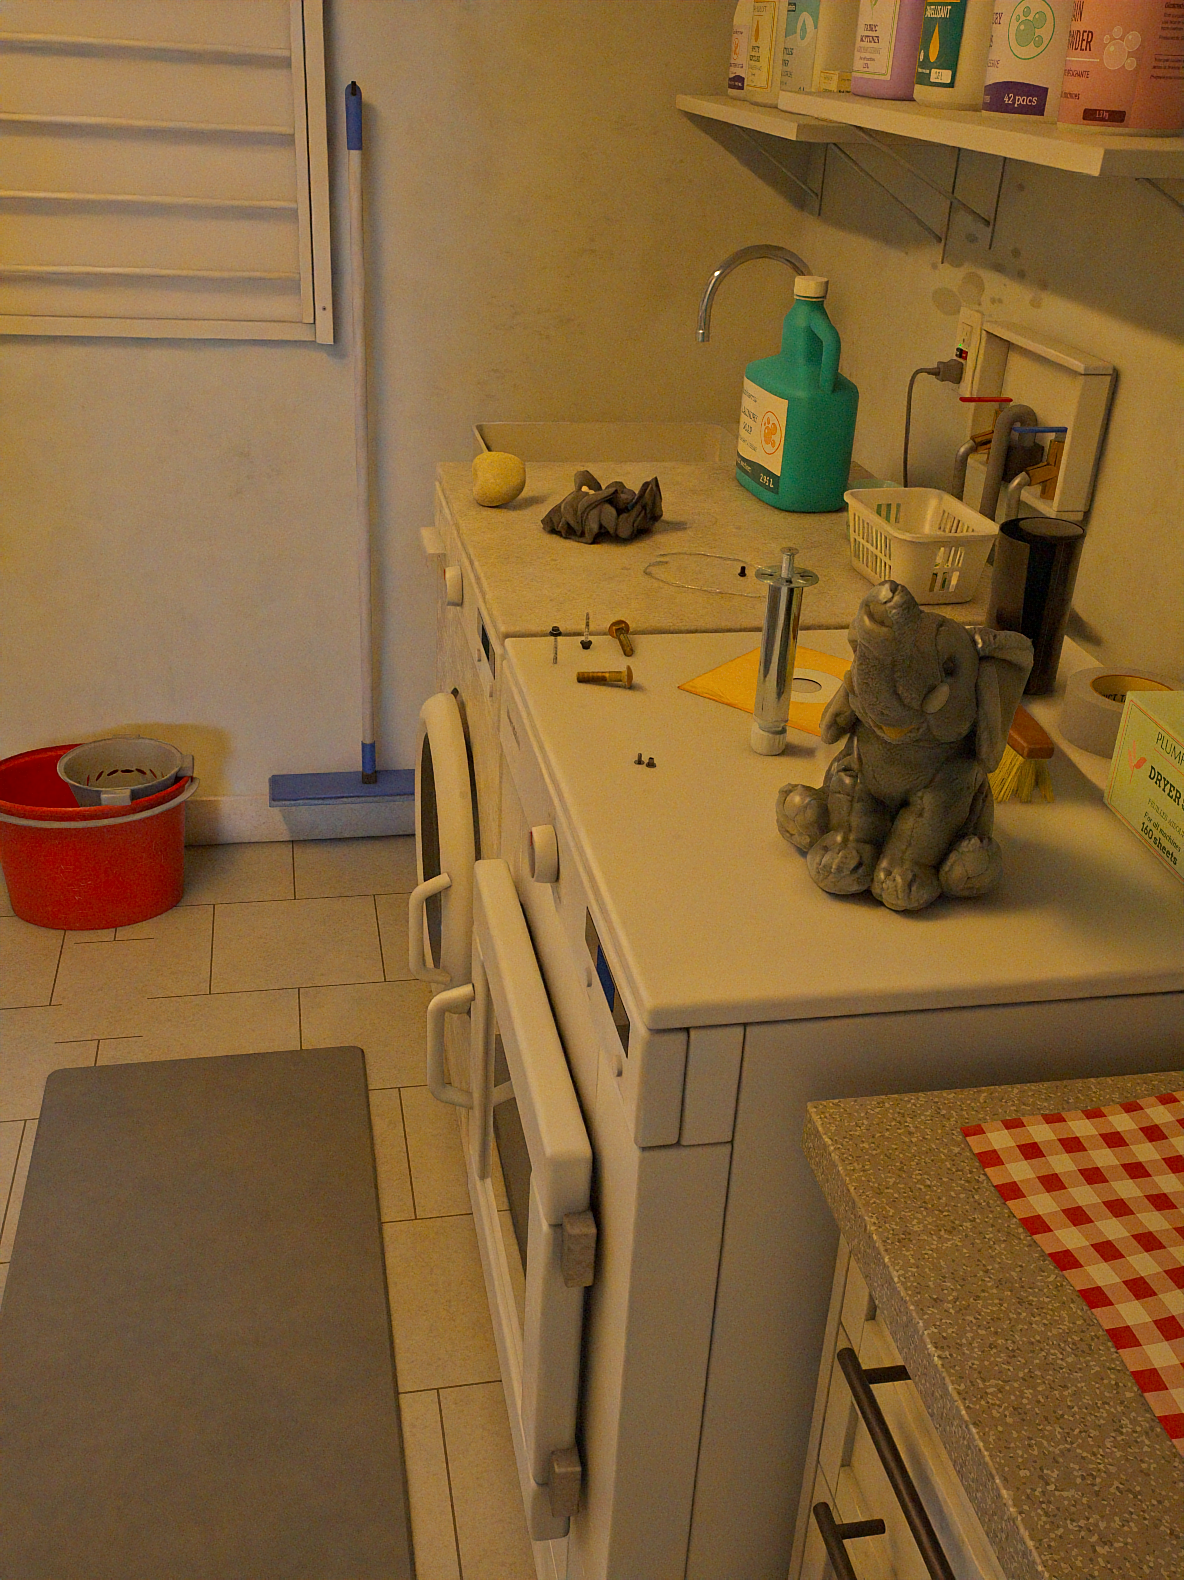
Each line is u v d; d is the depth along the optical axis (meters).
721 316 2.871
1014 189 2.024
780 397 2.043
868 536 1.897
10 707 2.947
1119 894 1.194
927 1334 0.861
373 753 3.061
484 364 2.826
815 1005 1.053
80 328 2.648
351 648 3.025
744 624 1.697
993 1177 0.979
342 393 2.800
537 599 1.732
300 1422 1.875
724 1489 1.263
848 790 1.161
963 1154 1.000
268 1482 1.799
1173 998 1.114
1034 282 1.981
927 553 1.737
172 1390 1.910
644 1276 1.138
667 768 1.356
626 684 1.505
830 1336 1.135
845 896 1.170
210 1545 1.725
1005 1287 0.896
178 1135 2.331
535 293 2.786
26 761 2.893
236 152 2.582
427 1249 2.156
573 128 2.674
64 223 2.581
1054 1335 0.865
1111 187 1.795
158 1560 1.706
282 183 2.617
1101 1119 1.037
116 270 2.601
